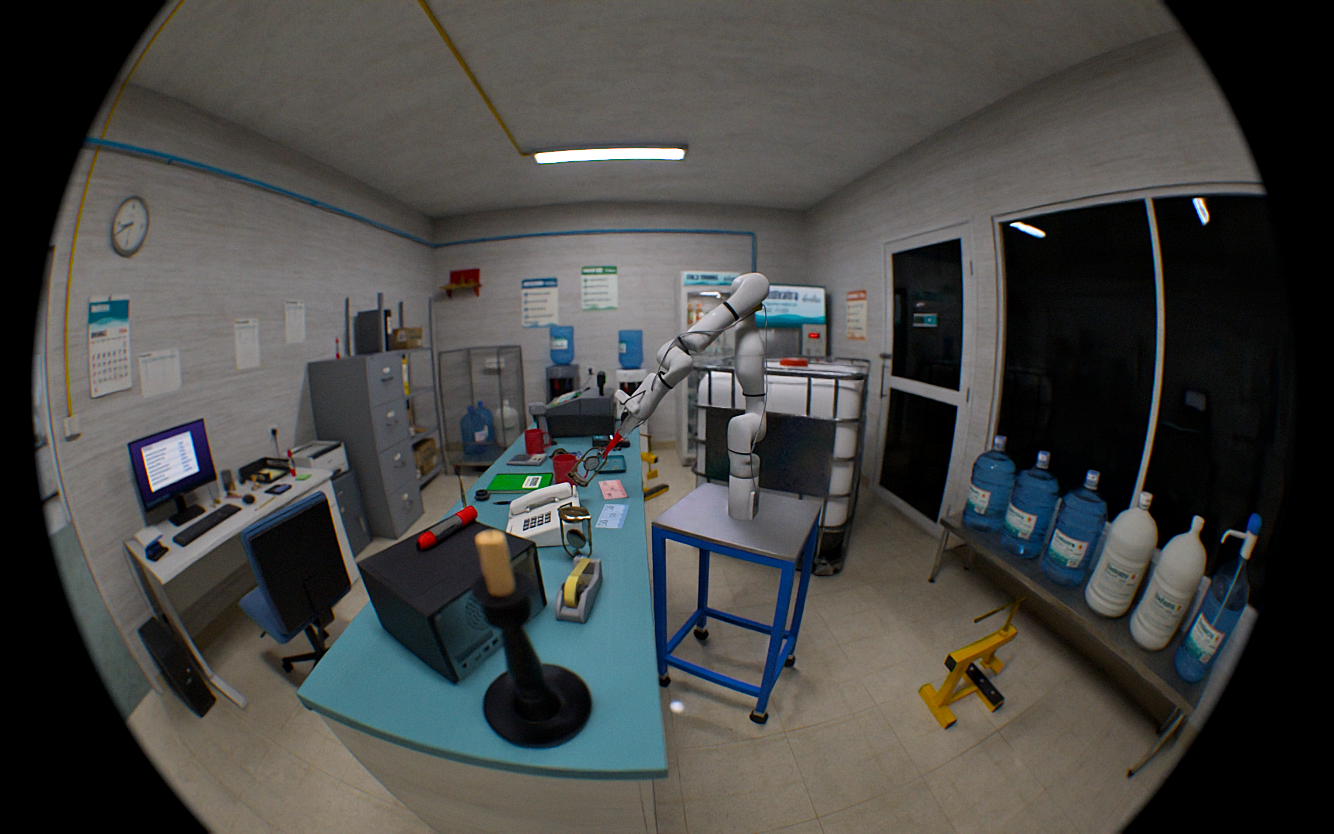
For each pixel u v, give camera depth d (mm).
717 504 1303
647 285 4264
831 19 1089
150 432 635
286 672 866
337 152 1784
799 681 1287
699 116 2191
